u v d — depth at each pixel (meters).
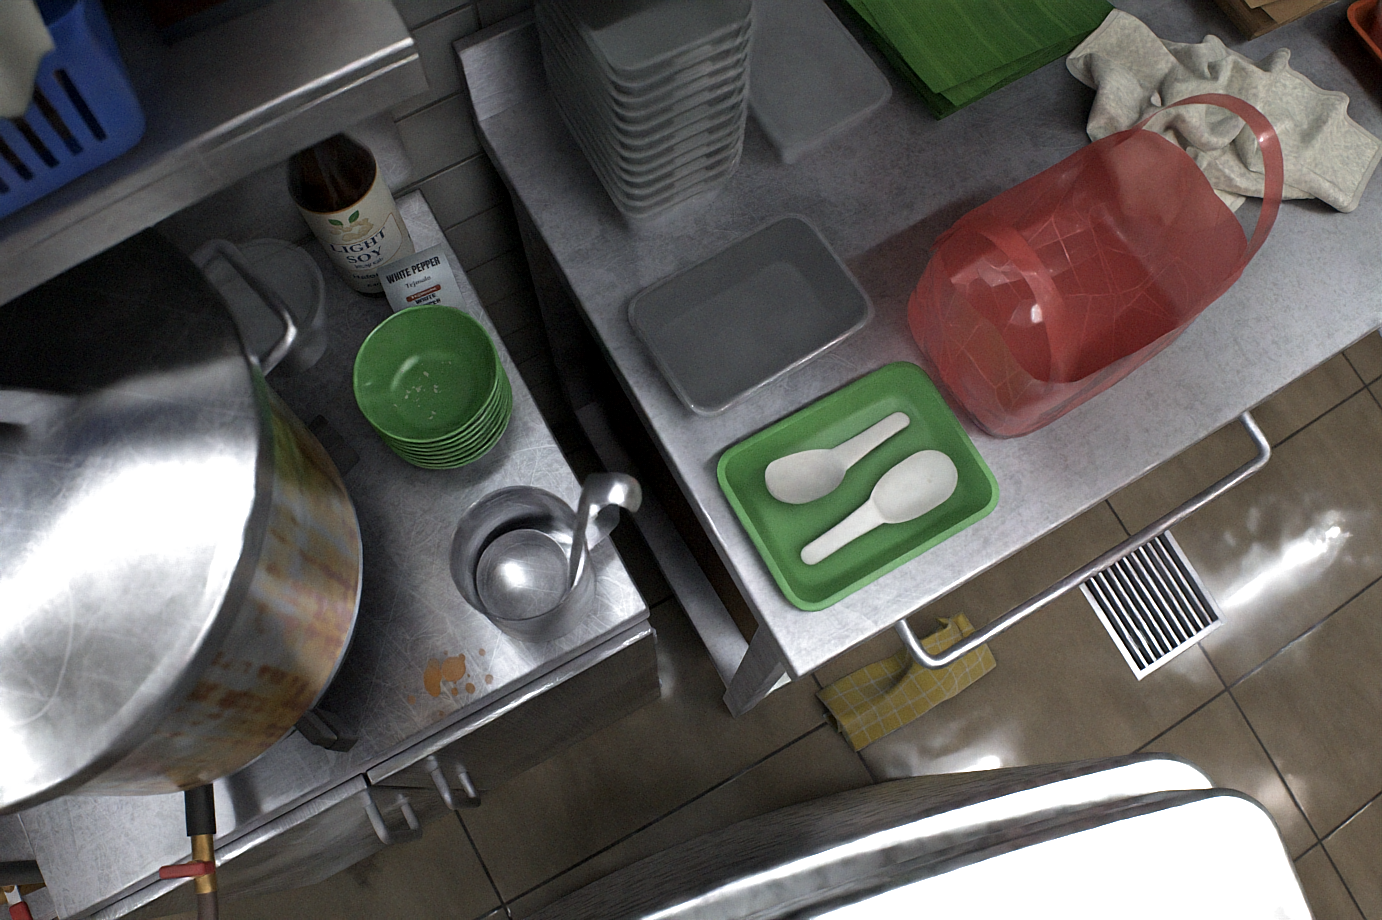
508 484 0.931
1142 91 0.975
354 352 0.966
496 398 0.847
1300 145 0.956
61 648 0.503
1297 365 0.901
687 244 0.925
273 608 0.627
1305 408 1.828
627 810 1.614
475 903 1.569
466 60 0.876
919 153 0.957
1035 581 1.728
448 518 0.922
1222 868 0.680
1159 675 1.684
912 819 0.778
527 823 1.606
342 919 1.557
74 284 0.562
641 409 0.882
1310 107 0.982
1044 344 0.902
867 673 1.678
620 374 0.893
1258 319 0.914
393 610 0.897
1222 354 0.903
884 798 1.085
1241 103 0.728
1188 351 0.903
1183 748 1.650
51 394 0.518
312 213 0.828
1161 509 1.768
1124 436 0.878
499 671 0.884
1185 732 1.657
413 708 0.873
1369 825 1.612
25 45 0.341
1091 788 0.784
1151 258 0.918
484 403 0.825
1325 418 1.823
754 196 0.940
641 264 0.918
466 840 1.597
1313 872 1.590
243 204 0.906
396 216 0.903
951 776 1.237
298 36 0.485
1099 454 0.873
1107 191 0.913
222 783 0.851
